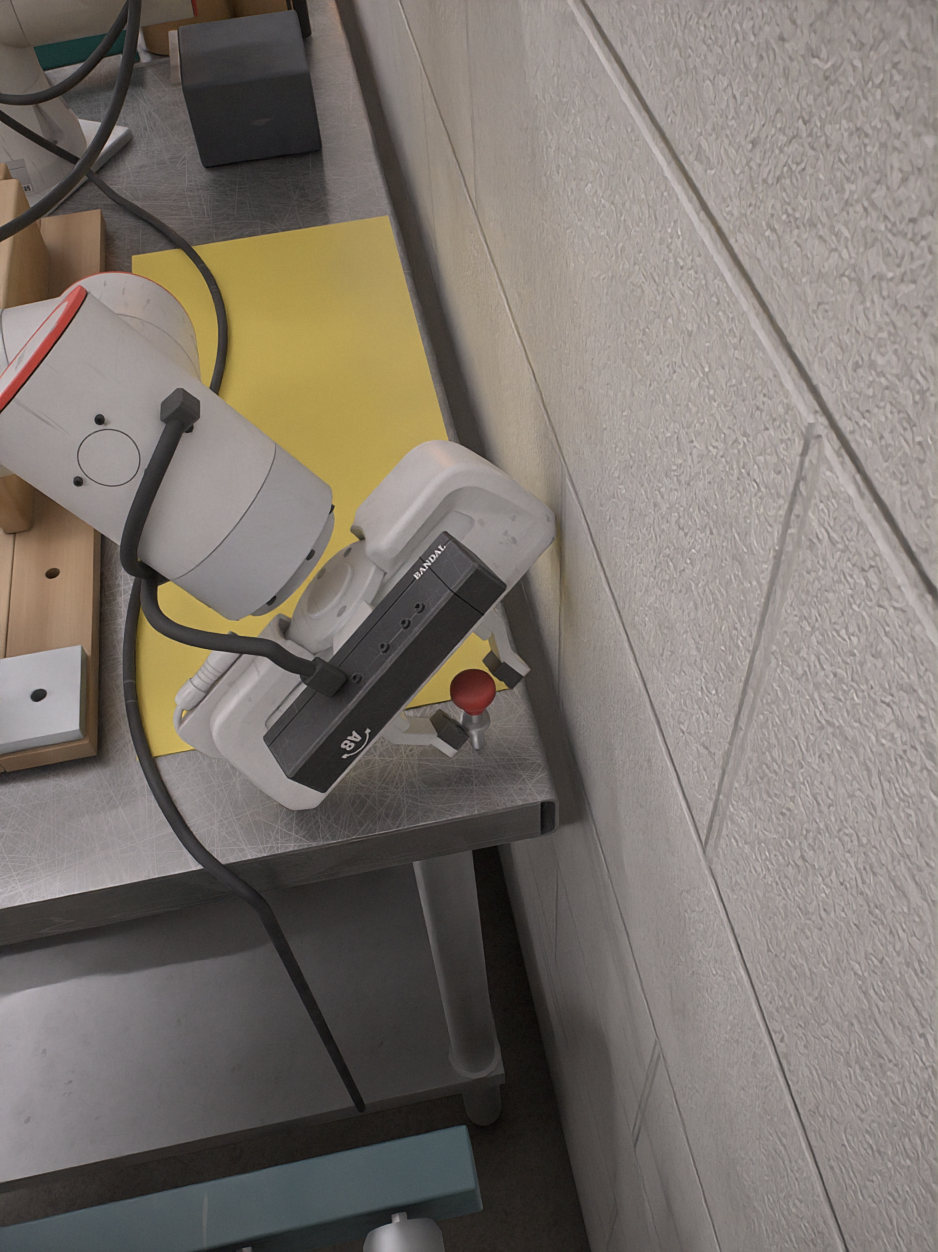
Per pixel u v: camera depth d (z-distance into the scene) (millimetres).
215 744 535
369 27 1102
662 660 393
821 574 239
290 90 959
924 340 180
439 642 475
